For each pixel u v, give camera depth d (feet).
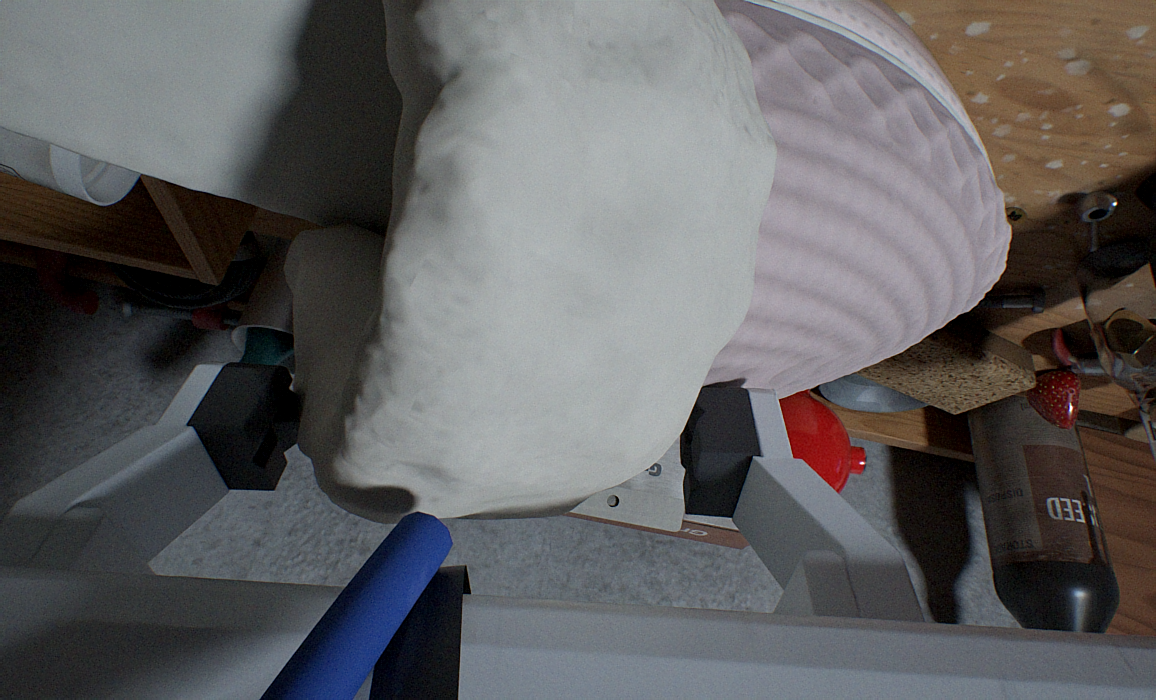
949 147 0.372
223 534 1.702
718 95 0.248
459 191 0.204
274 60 0.353
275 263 1.587
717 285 0.260
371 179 0.425
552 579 1.782
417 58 0.223
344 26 0.339
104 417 1.796
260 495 1.762
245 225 1.366
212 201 1.214
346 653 0.202
